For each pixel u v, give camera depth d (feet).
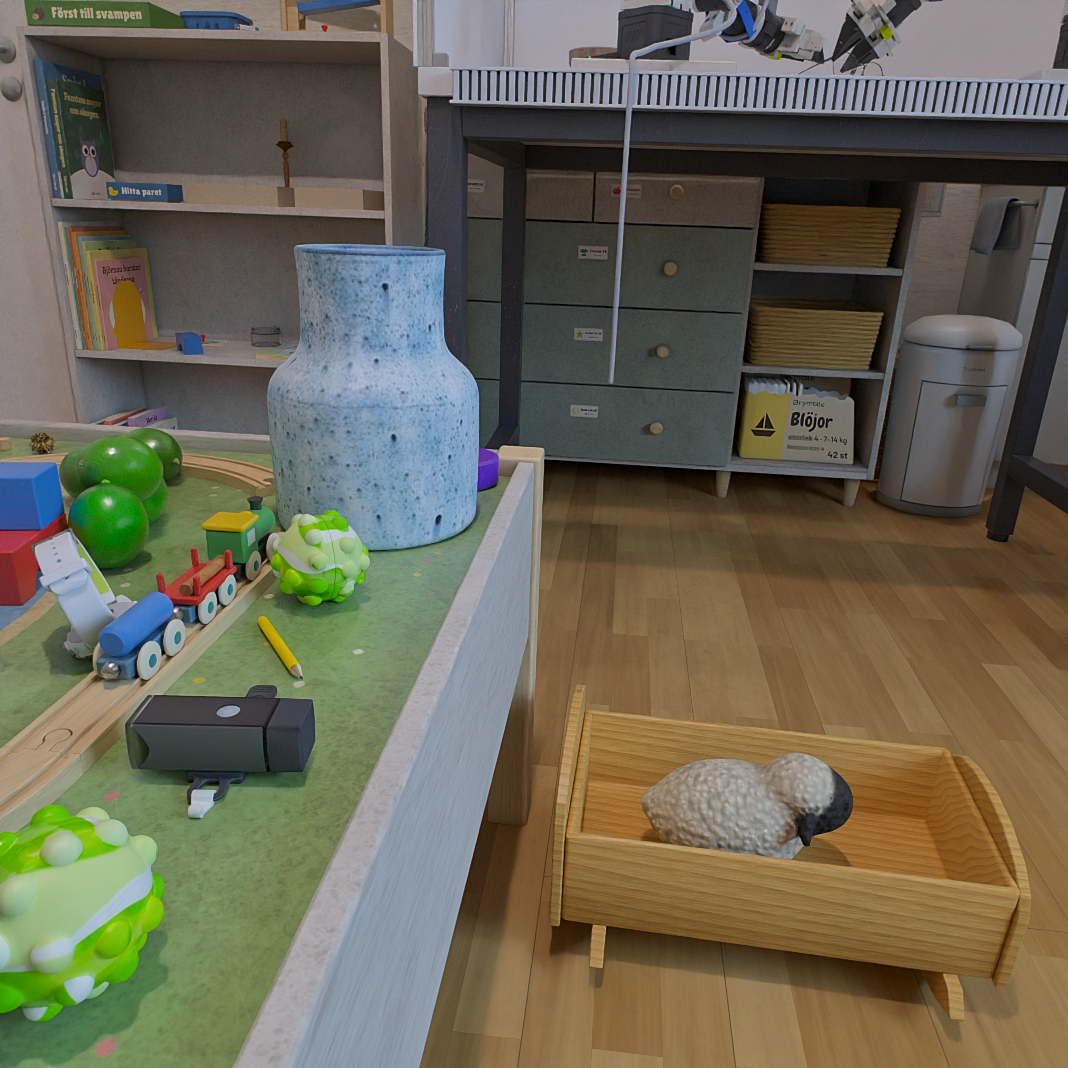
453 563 2.215
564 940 2.945
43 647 1.726
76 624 1.585
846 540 6.805
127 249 6.627
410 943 1.394
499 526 2.320
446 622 1.766
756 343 7.219
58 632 1.788
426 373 2.207
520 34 6.150
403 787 1.266
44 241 6.420
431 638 1.822
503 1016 2.658
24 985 0.874
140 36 5.584
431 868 1.535
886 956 2.670
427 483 2.241
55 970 0.865
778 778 2.846
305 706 1.362
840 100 3.544
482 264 7.084
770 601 5.652
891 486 7.583
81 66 6.259
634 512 7.269
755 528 6.996
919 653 5.033
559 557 6.250
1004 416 7.876
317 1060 0.933
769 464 7.474
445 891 1.706
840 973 2.856
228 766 1.324
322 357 2.180
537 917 3.037
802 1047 2.594
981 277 8.393
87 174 6.192
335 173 6.591
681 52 3.922
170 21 5.806
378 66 6.297
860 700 4.509
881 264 6.886
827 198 8.024
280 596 1.991
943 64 5.953
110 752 1.406
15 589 1.881
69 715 1.434
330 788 1.339
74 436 3.184
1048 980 2.859
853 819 3.270
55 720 1.419
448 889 1.741
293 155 6.579
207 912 1.096
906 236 6.792
